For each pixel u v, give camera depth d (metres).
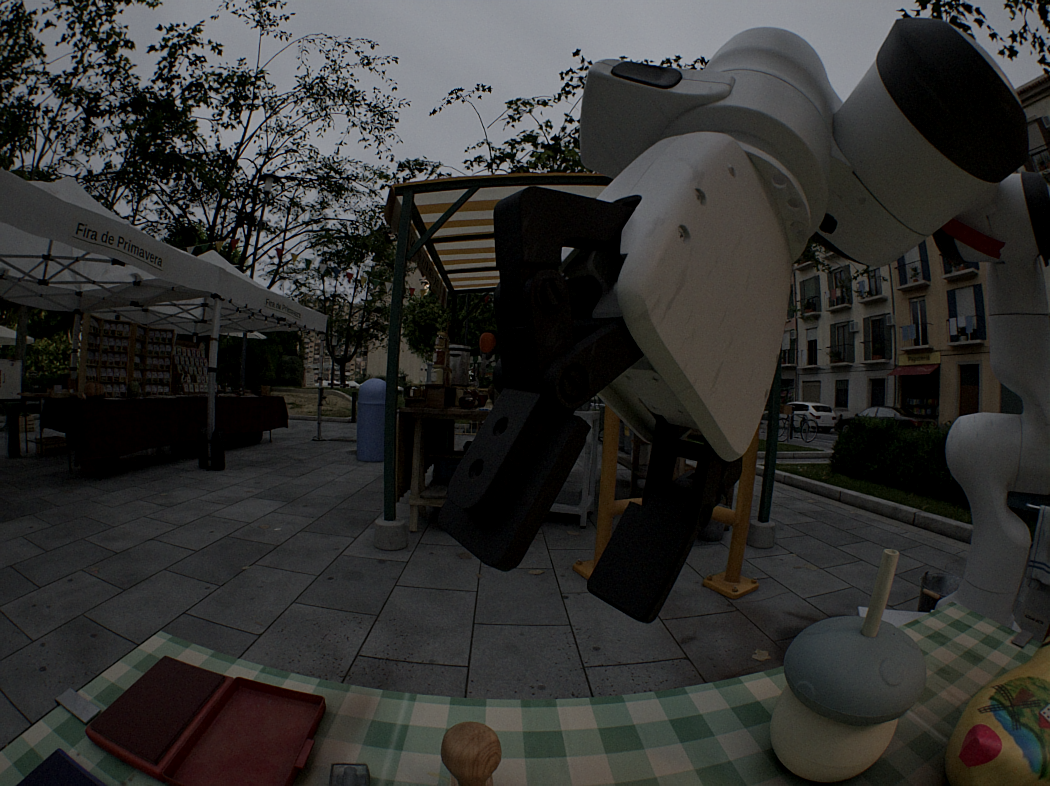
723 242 0.115
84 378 2.509
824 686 0.136
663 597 0.133
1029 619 0.507
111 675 0.152
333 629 1.367
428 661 1.260
